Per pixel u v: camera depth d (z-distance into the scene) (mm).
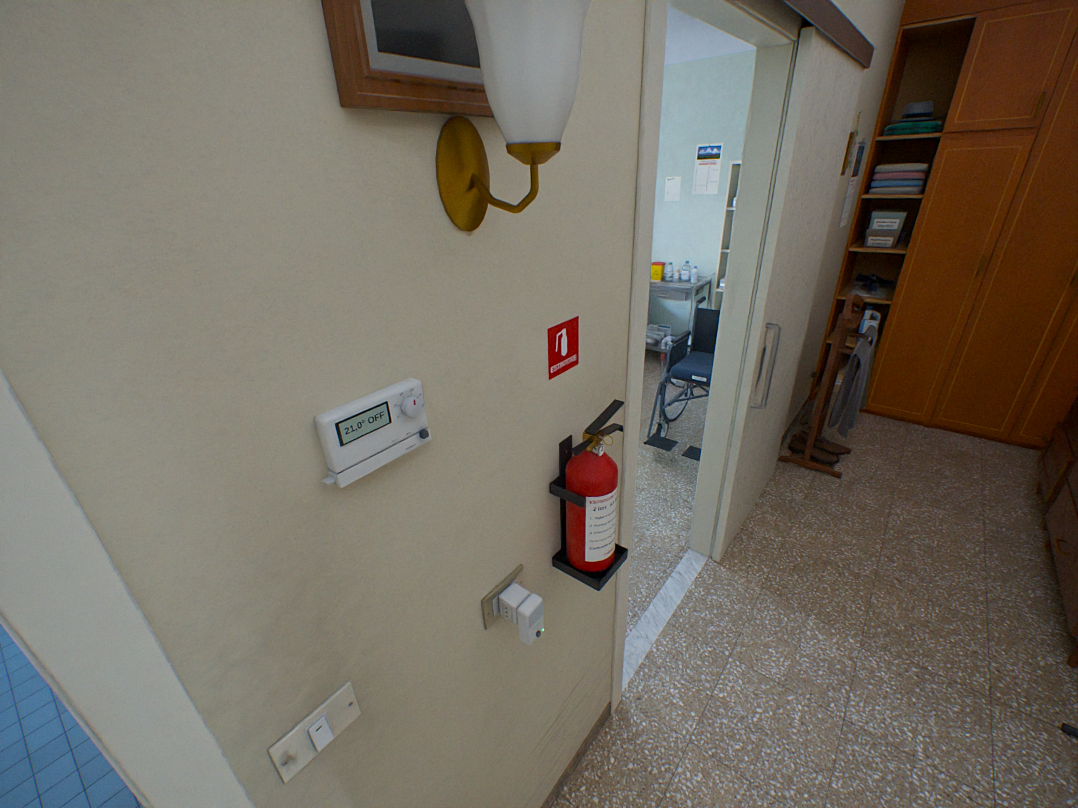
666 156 4426
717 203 4303
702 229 4468
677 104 4207
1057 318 2828
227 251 437
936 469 2995
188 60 382
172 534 461
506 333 768
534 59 461
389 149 534
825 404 3119
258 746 599
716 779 1542
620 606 1507
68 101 338
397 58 507
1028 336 2934
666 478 3027
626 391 1164
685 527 2613
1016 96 2610
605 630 1490
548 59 464
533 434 901
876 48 2462
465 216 627
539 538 1020
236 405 476
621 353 1099
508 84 478
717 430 2121
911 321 3264
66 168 345
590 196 851
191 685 513
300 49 441
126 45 353
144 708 470
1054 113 2552
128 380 404
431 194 591
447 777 974
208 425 461
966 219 2911
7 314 341
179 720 500
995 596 2128
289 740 625
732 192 3979
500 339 760
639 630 2047
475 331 712
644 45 857
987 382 3136
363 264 544
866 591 2181
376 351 587
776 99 1549
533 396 870
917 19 2747
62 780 1618
